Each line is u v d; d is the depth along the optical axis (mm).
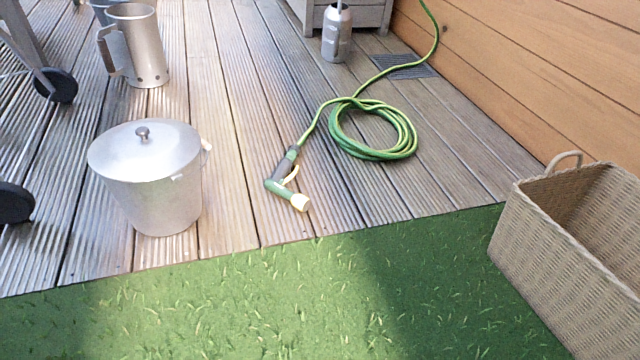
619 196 922
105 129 1224
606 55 1058
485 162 1289
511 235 864
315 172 1162
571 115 1185
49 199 976
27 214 897
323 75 1693
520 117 1381
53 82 1261
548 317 820
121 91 1415
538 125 1310
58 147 1138
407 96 1601
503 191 1176
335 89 1587
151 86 1451
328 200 1071
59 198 983
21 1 2001
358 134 1344
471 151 1330
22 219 902
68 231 907
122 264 851
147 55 1374
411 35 2017
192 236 928
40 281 803
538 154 1327
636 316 630
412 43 2018
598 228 978
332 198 1080
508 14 1367
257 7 2327
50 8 1964
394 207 1075
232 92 1486
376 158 1221
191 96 1432
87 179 1044
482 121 1499
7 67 1468
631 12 984
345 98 1383
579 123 1163
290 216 1011
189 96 1548
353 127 1376
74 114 1273
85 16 1930
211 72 1601
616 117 1055
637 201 888
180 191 837
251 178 1110
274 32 2021
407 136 1304
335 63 1787
